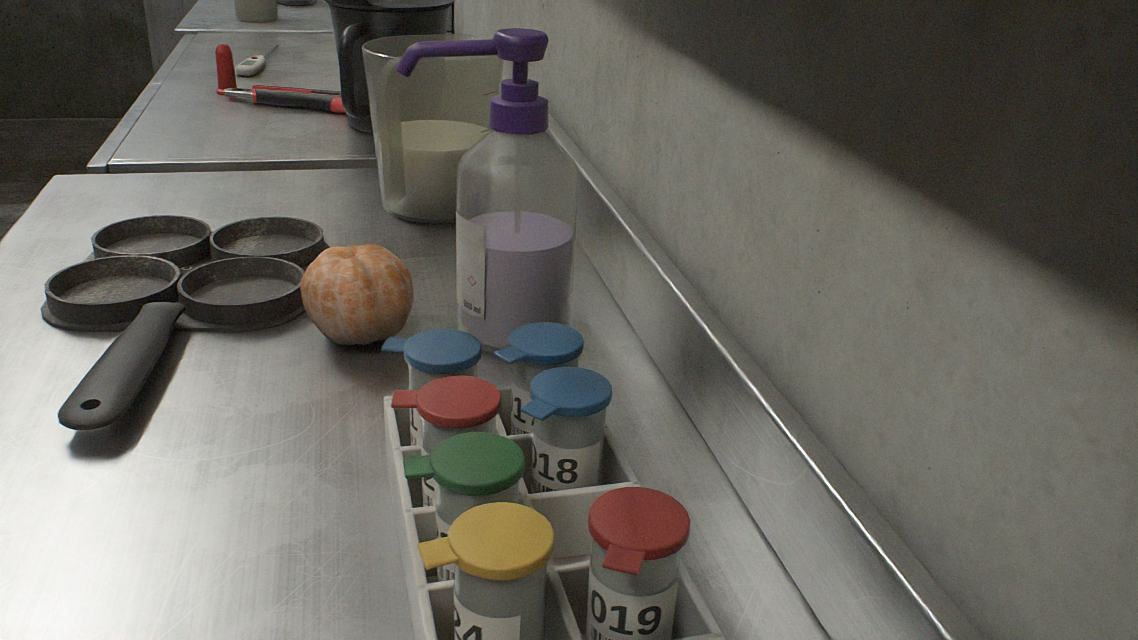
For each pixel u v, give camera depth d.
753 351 0.481
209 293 0.640
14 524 0.424
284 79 1.246
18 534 0.418
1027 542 0.290
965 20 0.304
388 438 0.444
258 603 0.387
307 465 0.475
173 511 0.437
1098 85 0.252
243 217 0.783
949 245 0.319
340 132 1.029
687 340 0.526
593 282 0.696
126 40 4.269
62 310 0.592
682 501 0.462
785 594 0.407
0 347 0.568
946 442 0.327
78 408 0.482
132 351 0.536
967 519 0.318
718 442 0.489
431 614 0.331
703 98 0.528
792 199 0.429
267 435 0.497
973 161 0.304
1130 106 0.242
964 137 0.308
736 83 0.482
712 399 0.494
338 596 0.393
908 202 0.341
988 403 0.304
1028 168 0.280
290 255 0.678
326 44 1.479
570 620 0.331
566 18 0.832
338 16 0.978
